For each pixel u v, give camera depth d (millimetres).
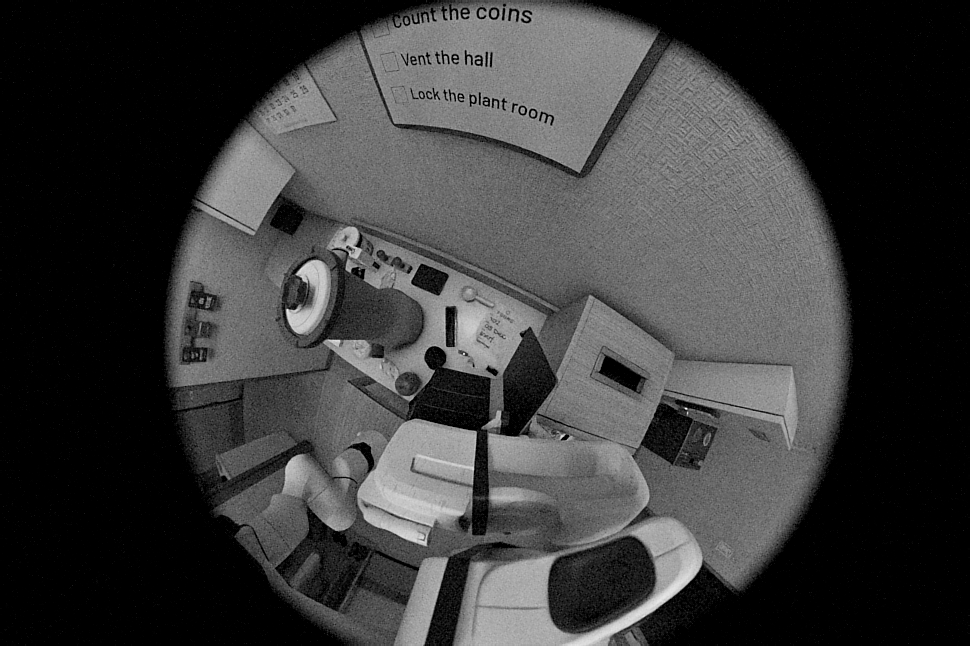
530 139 103
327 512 234
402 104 80
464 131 110
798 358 79
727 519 383
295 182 242
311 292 176
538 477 106
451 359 506
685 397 295
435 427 137
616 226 157
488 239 305
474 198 210
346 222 482
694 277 146
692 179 69
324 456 1163
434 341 503
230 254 237
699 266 130
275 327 619
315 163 170
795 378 97
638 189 106
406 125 106
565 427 278
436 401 219
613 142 80
